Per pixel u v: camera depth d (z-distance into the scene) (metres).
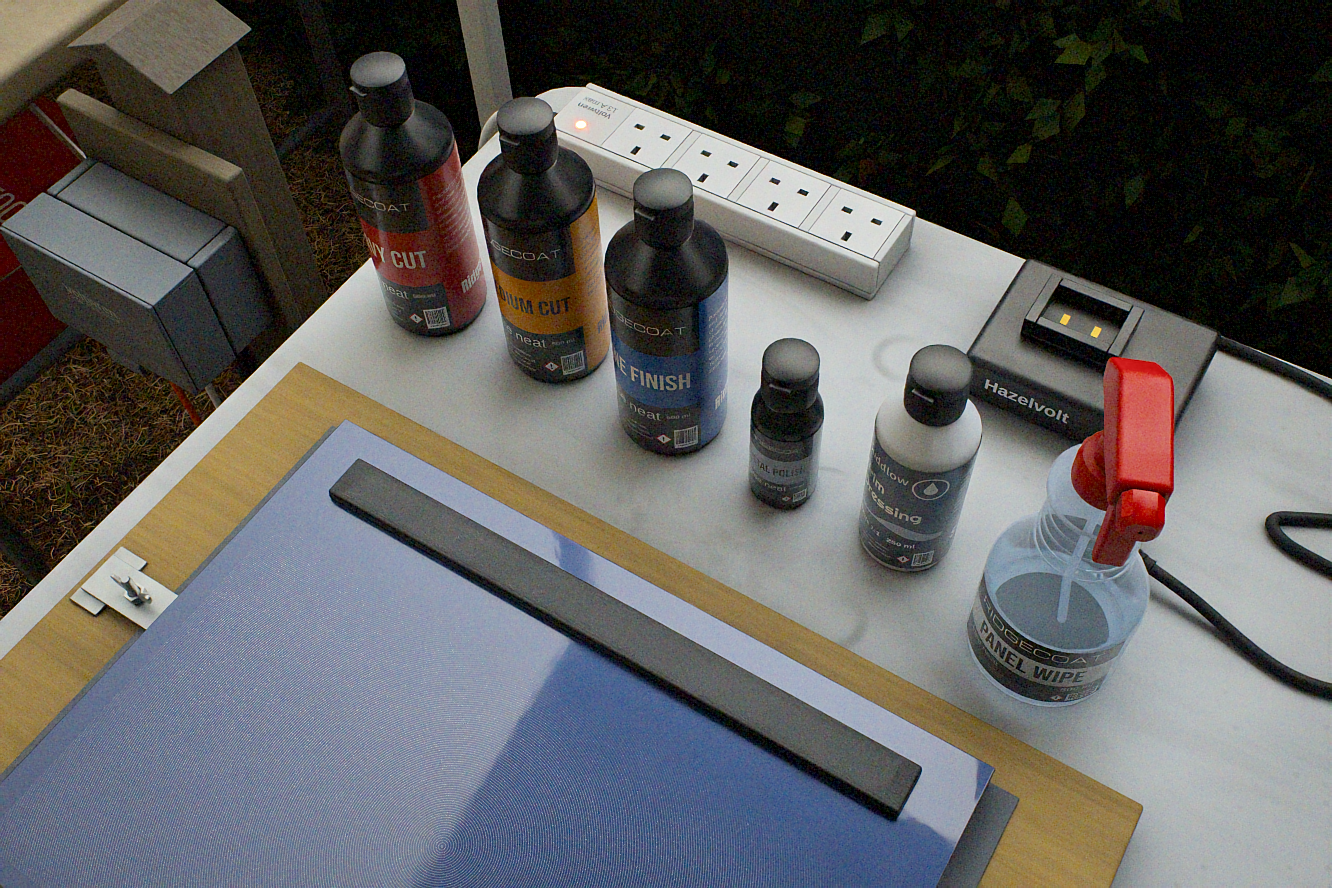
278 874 0.627
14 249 1.074
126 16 1.003
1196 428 0.813
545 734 0.663
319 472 0.763
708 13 1.571
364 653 0.694
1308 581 0.748
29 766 0.664
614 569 0.718
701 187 0.906
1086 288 0.810
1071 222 1.440
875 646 0.734
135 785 0.656
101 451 1.758
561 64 1.785
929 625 0.740
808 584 0.758
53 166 1.868
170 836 0.640
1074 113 1.299
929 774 0.644
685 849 0.627
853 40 1.479
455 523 0.730
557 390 0.848
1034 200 1.502
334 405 0.817
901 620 0.743
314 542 0.735
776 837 0.629
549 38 1.691
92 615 0.736
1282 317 1.362
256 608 0.712
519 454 0.819
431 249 0.810
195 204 1.064
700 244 0.698
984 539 0.772
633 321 0.715
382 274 0.839
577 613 0.694
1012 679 0.694
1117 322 0.809
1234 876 0.654
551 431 0.829
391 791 0.649
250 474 0.788
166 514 0.774
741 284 0.896
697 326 0.717
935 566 0.762
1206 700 0.709
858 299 0.884
